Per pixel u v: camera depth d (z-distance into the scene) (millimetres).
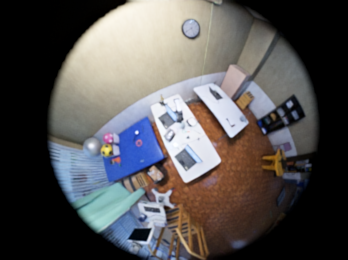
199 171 1094
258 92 1707
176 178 1653
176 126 1402
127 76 783
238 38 682
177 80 1398
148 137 1608
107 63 429
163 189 1529
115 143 1447
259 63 898
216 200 1339
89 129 864
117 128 1494
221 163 1752
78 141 711
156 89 1334
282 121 1090
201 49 907
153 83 1178
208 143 1267
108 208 283
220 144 1951
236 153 1821
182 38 633
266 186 1181
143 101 1392
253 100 2073
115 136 1464
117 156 1417
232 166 1690
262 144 1834
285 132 1090
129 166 1343
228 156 1809
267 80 1162
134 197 734
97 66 353
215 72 1631
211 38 709
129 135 1632
